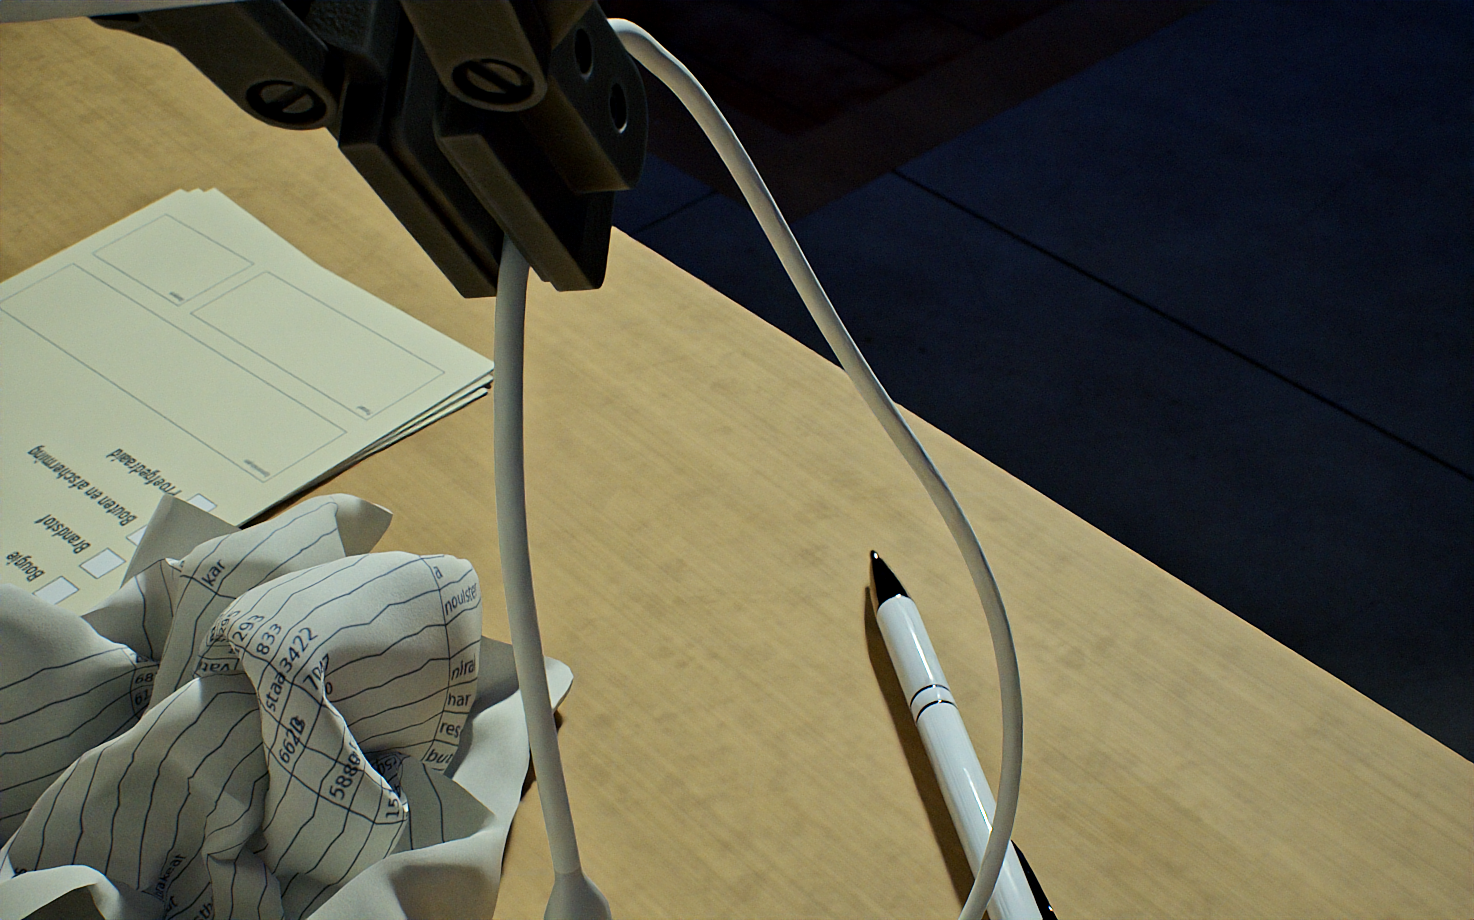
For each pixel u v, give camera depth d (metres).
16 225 0.755
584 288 0.329
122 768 0.482
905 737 0.537
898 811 0.520
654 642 0.571
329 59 0.298
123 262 0.726
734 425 0.633
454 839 0.497
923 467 0.447
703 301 0.679
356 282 0.707
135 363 0.683
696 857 0.516
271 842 0.483
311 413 0.654
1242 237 2.375
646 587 0.587
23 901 0.464
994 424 2.190
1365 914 0.484
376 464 0.637
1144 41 2.693
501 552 0.330
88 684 0.522
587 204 0.328
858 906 0.501
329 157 0.765
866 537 0.591
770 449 0.623
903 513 0.597
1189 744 0.525
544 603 0.586
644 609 0.580
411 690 0.492
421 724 0.501
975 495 0.599
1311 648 1.921
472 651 0.507
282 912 0.481
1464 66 2.574
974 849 0.498
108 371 0.681
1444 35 2.628
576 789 0.536
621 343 0.667
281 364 0.674
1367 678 1.888
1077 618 0.560
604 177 0.320
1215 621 0.554
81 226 0.750
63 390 0.677
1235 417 2.158
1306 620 1.946
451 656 0.502
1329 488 2.068
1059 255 2.387
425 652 0.494
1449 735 1.831
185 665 0.516
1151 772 0.520
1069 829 0.510
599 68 0.315
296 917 0.493
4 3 0.273
